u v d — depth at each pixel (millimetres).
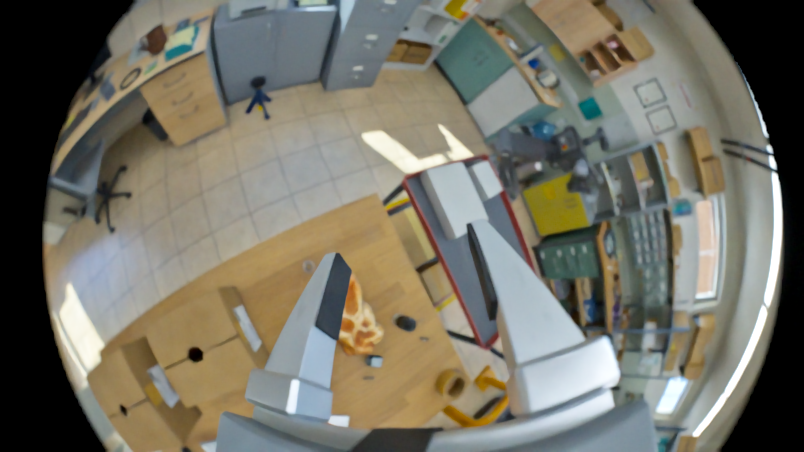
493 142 2112
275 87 1143
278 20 568
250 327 360
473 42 1530
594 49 927
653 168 1085
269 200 1123
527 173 2211
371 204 580
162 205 707
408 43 1489
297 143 1244
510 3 1166
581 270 1820
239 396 320
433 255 1161
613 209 1672
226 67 644
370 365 506
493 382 1568
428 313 613
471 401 1604
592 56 1012
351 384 472
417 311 597
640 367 1323
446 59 1898
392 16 843
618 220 1664
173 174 756
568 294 2377
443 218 679
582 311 1966
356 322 448
